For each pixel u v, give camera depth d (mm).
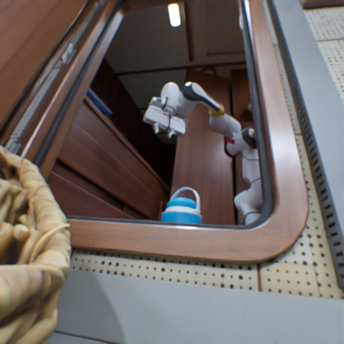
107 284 255
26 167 251
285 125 370
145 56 2025
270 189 346
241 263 284
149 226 318
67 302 252
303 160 348
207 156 1545
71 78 596
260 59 472
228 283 278
